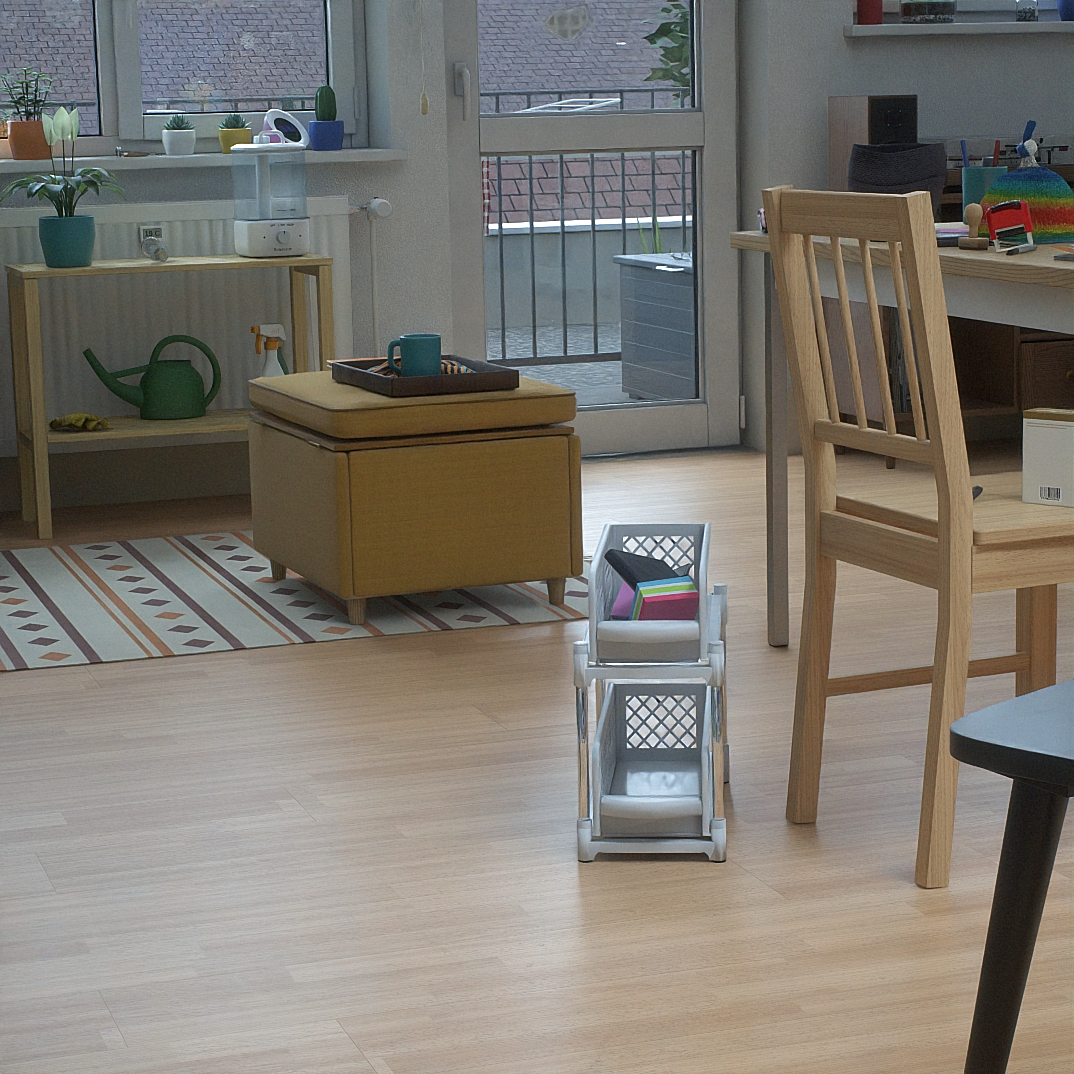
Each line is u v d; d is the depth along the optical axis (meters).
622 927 3.107
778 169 6.965
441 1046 2.732
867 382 6.759
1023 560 3.204
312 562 5.009
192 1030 2.797
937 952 2.989
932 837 3.213
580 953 3.016
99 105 6.593
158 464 6.534
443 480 4.894
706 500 6.328
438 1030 2.779
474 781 3.785
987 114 7.138
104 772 3.889
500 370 5.017
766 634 4.755
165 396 6.196
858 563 3.381
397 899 3.237
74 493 6.478
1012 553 3.196
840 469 6.786
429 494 4.888
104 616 5.052
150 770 3.894
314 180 6.564
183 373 6.209
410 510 4.879
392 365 4.996
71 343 6.305
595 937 3.072
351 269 6.501
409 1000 2.874
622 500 6.360
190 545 5.837
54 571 5.553
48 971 3.000
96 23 6.545
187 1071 2.679
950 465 3.143
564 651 4.653
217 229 6.376
